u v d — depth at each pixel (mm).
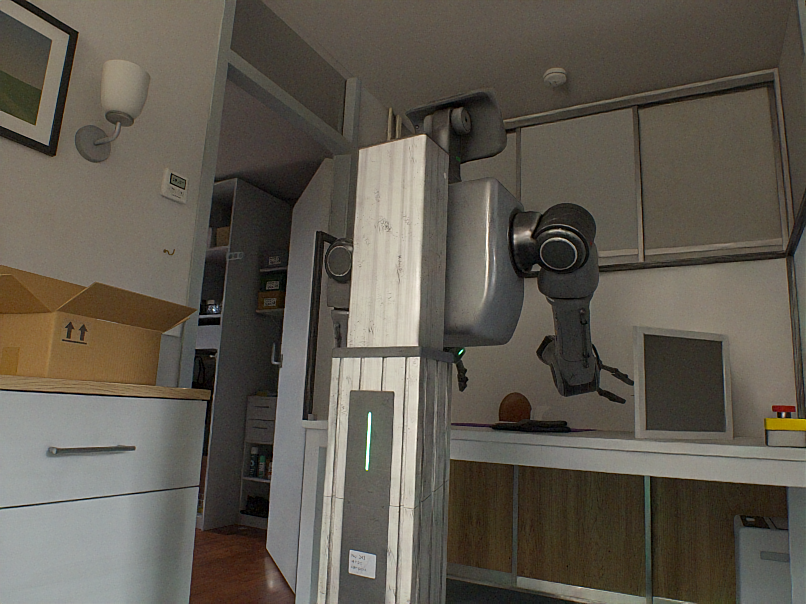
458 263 942
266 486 3989
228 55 1979
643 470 1135
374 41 2472
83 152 1481
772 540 1708
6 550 924
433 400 840
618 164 2750
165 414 1228
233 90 2913
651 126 2737
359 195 941
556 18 2267
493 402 2051
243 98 2989
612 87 2732
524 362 2019
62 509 1014
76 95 1483
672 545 2376
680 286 1800
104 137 1534
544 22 2296
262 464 3758
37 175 1384
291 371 2959
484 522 2776
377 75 2732
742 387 1663
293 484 2629
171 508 1229
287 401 2975
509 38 2409
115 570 1100
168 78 1757
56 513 1004
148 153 1682
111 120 1464
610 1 2153
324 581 827
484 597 2491
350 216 2645
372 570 787
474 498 2822
